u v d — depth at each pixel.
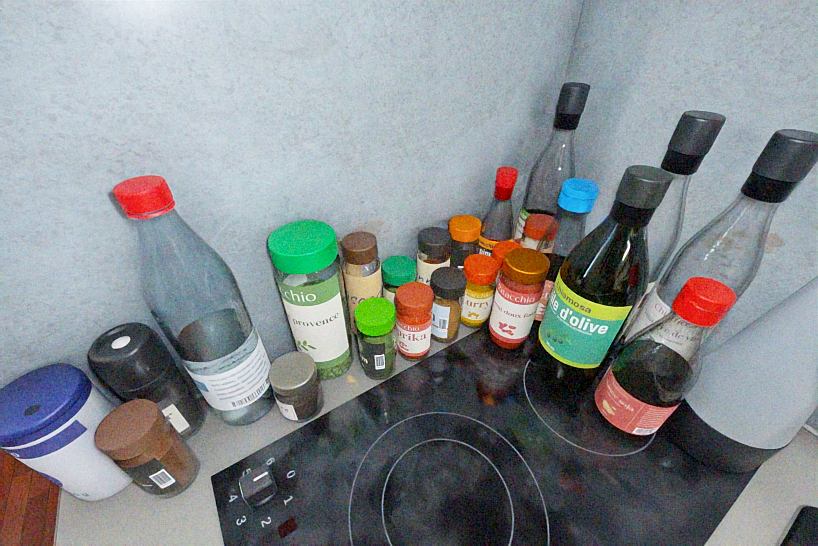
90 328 0.311
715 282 0.283
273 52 0.277
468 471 0.346
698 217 0.400
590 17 0.422
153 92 0.251
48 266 0.271
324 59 0.300
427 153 0.413
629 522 0.312
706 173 0.380
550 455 0.357
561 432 0.376
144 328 0.312
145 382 0.309
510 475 0.343
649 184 0.272
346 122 0.340
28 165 0.235
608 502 0.324
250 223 0.340
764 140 0.334
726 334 0.416
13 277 0.262
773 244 0.354
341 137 0.345
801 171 0.261
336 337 0.392
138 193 0.233
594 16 0.418
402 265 0.448
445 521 0.313
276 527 0.310
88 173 0.255
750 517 0.318
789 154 0.258
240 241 0.344
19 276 0.264
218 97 0.273
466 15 0.349
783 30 0.301
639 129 0.419
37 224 0.254
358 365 0.449
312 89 0.307
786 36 0.301
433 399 0.407
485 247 0.512
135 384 0.306
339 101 0.326
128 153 0.261
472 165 0.464
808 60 0.295
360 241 0.387
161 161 0.275
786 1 0.294
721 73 0.343
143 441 0.280
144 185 0.240
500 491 0.332
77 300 0.294
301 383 0.353
